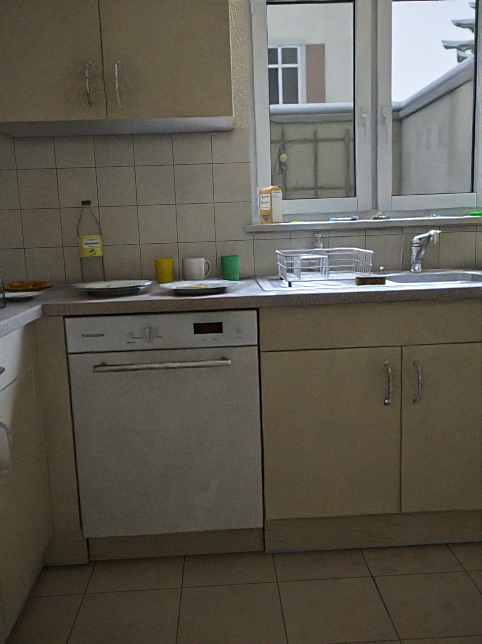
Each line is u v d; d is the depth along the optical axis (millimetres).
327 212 2694
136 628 1746
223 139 2390
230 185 2419
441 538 2137
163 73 2028
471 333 1958
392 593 1864
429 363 1967
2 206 2392
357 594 1865
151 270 2457
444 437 2010
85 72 1977
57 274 2443
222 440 1973
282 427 1979
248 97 2622
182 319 1901
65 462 1965
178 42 2015
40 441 1894
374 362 1959
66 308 1852
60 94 2024
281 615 1779
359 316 1933
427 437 2007
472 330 1957
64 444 1955
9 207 2394
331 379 1961
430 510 2048
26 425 1767
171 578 1985
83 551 2084
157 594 1902
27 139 2357
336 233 2468
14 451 1659
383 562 2032
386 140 2611
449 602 1813
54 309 1851
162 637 1704
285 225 2432
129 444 1961
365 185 2682
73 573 2035
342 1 2593
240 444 1978
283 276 2199
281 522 2101
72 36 1998
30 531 1766
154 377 1930
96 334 1895
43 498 1901
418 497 2039
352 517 2110
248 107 2384
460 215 2743
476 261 2512
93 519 1995
